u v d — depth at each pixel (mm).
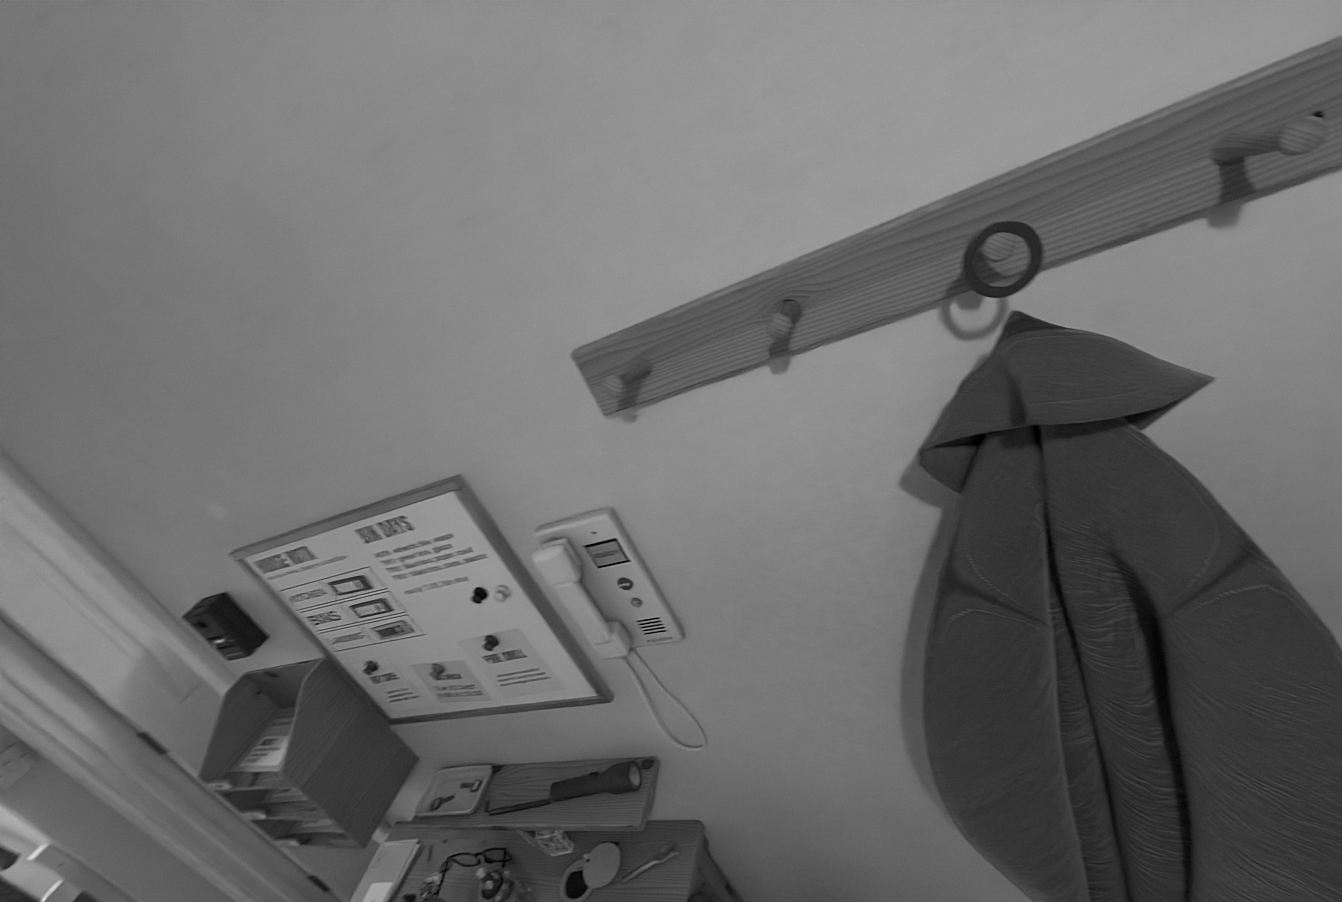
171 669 1945
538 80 524
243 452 872
